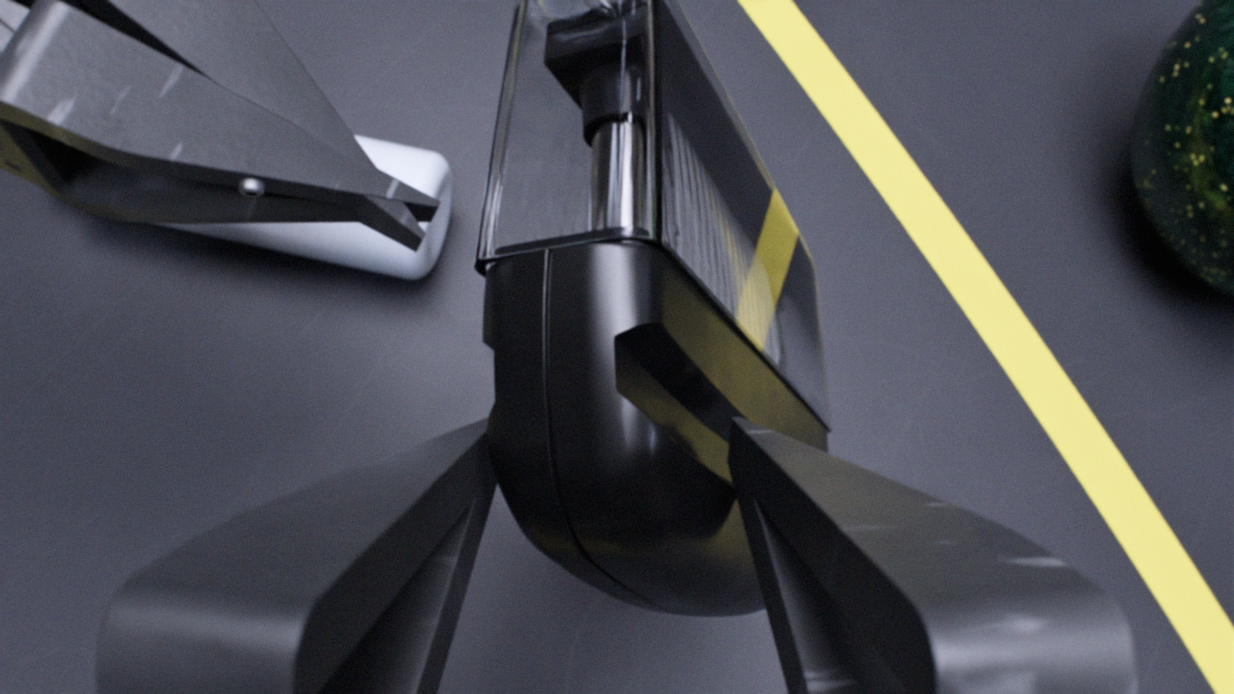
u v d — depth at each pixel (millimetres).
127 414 295
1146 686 300
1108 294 356
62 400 294
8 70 114
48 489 283
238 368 305
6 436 287
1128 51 407
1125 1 419
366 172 151
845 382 329
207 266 317
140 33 129
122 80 124
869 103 376
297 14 360
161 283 313
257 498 291
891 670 77
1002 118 382
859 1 396
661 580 125
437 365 314
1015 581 75
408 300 321
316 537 85
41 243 313
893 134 372
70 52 119
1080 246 363
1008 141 378
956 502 317
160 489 288
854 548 86
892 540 86
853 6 395
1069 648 68
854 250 349
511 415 116
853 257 348
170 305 311
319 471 296
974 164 371
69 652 266
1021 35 401
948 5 402
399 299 321
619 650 287
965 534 87
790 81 375
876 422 325
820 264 345
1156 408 340
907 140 371
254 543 83
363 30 361
